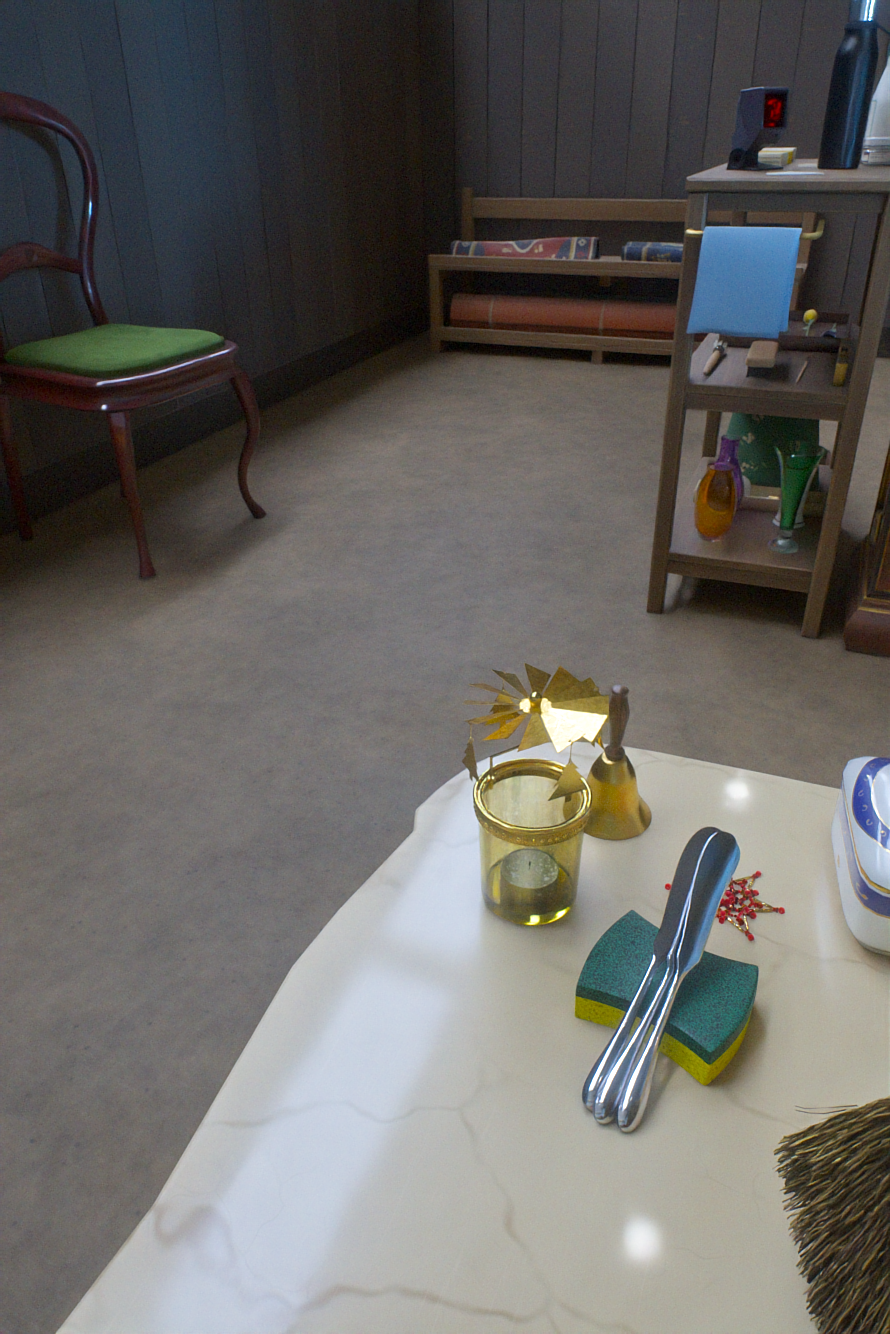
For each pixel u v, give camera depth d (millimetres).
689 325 1583
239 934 1196
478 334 3991
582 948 579
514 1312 404
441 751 1532
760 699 1650
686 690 1680
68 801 1436
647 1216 438
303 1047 521
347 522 2406
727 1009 505
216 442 3024
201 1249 429
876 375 3624
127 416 1960
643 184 3900
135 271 2637
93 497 2600
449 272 4040
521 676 1732
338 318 3736
